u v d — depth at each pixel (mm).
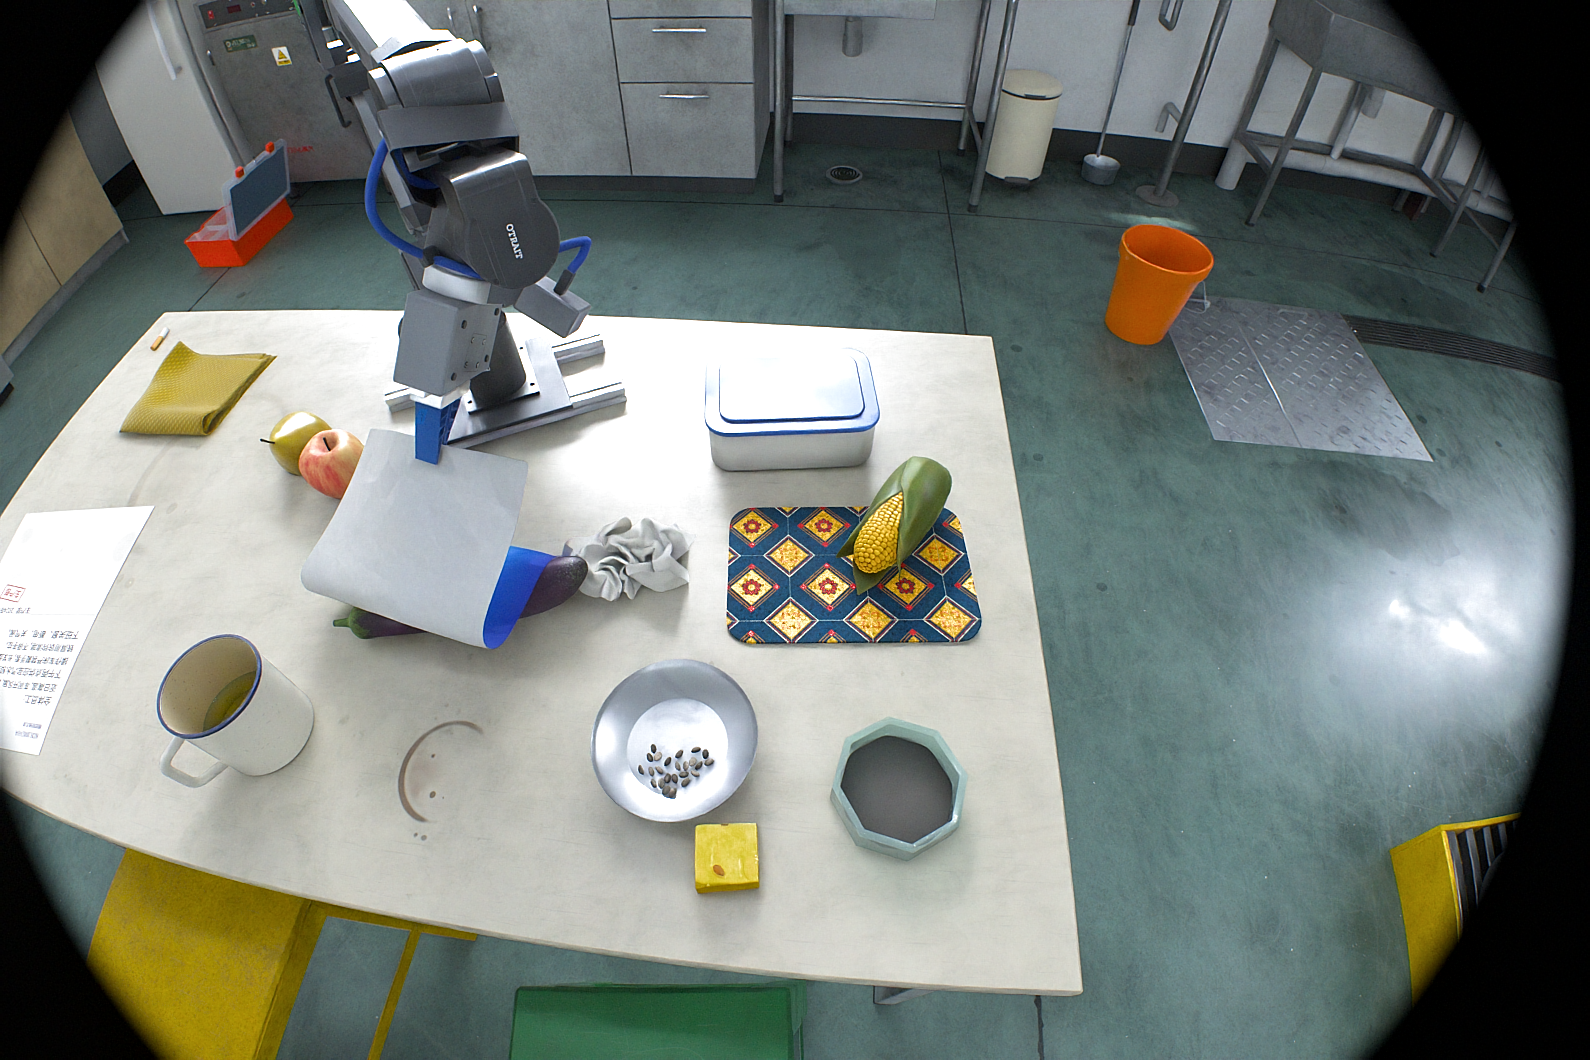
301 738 541
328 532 600
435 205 451
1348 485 1691
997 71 2131
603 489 716
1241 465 1736
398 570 543
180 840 494
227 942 700
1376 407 1879
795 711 566
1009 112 2453
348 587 559
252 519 697
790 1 2046
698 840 484
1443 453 1764
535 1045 655
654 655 598
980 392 800
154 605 631
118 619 621
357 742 550
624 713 554
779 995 686
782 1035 663
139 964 670
